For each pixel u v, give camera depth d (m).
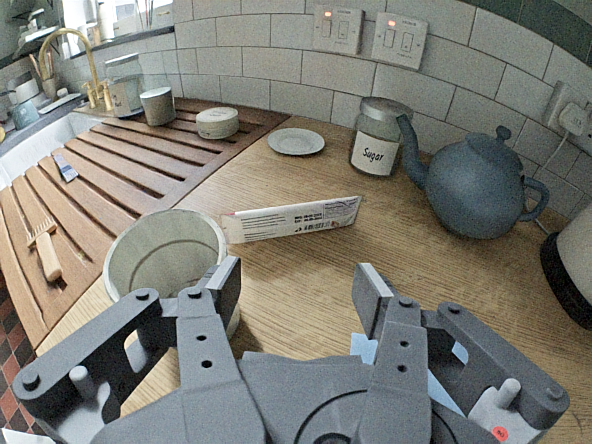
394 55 0.326
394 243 0.267
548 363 0.142
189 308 0.070
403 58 0.322
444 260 0.250
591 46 0.133
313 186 0.335
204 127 0.421
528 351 0.159
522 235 0.283
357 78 0.411
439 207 0.259
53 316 0.167
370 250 0.258
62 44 0.666
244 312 0.203
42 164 0.390
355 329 0.194
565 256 0.199
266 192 0.321
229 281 0.100
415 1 0.270
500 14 0.211
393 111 0.287
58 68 0.863
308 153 0.371
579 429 0.072
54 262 0.206
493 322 0.189
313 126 0.484
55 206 0.290
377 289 0.092
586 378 0.110
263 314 0.202
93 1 0.639
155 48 0.550
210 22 0.443
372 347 0.181
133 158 0.391
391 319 0.070
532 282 0.221
